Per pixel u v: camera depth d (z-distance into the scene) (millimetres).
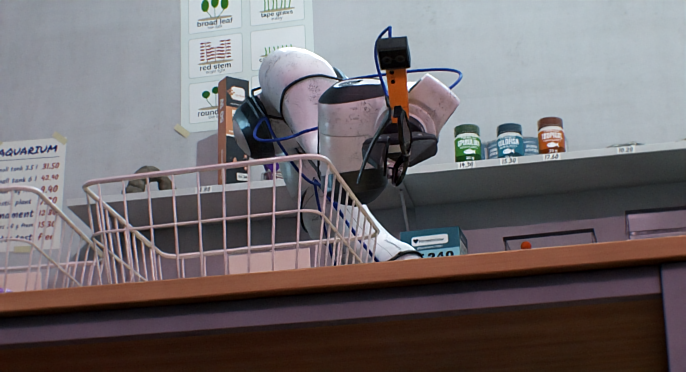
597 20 3935
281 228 3909
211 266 3911
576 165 3625
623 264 1559
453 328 1756
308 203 2808
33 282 1986
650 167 3649
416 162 2156
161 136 4056
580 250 1562
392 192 3757
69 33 4212
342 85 2382
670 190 3753
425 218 3847
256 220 3914
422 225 3842
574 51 3918
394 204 3834
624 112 3840
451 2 4027
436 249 3640
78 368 1881
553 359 1896
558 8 3965
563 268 1565
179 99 4082
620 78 3872
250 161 1690
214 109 4051
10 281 1991
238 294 1618
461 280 1592
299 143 2565
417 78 3974
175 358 1846
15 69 4207
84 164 4072
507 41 3962
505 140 3673
